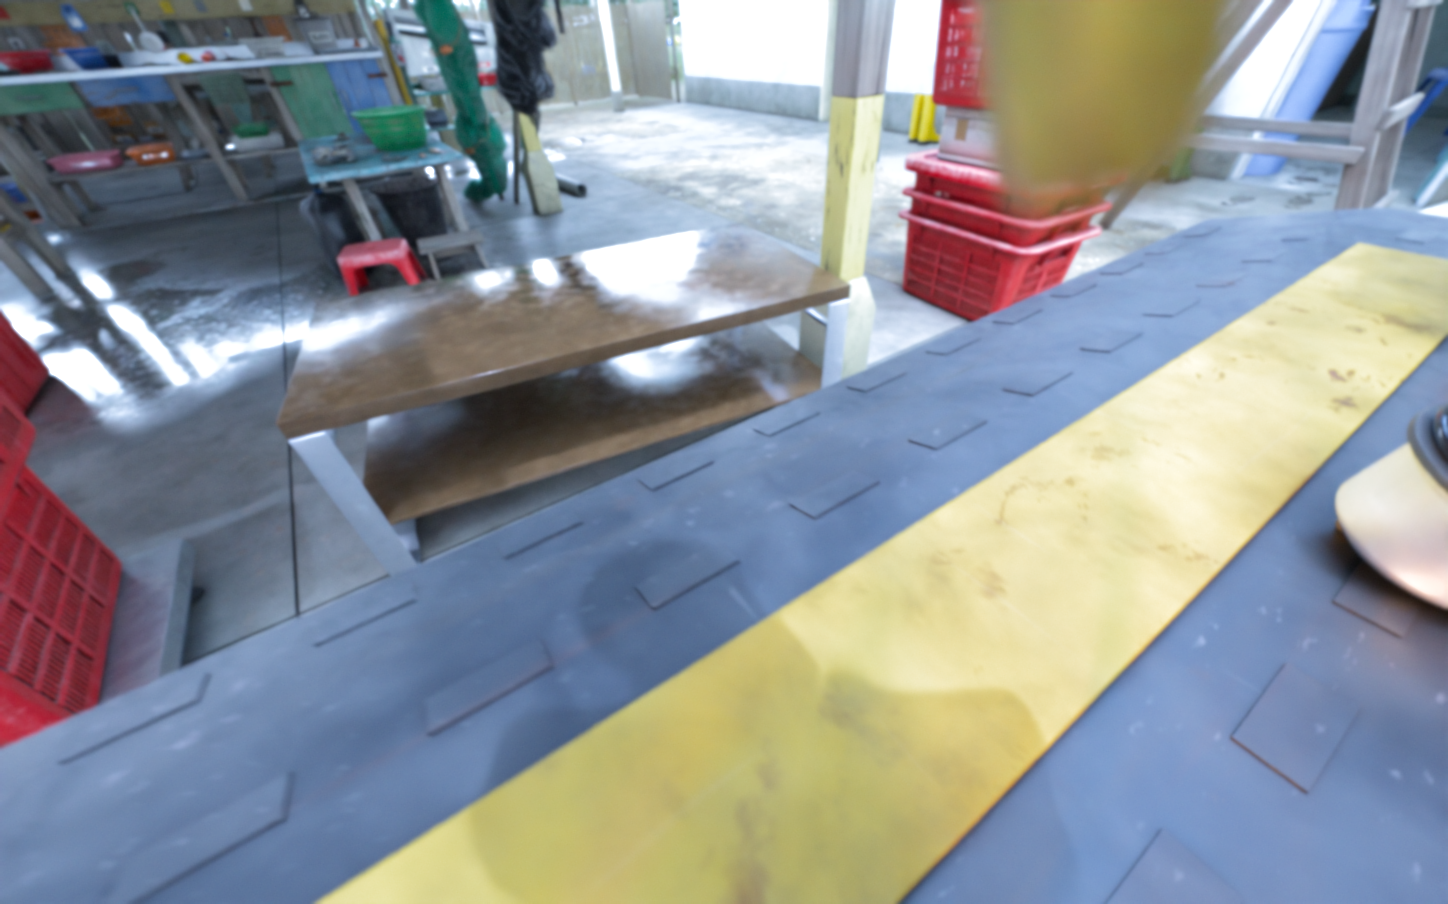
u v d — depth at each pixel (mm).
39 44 5194
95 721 257
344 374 1035
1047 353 429
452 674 236
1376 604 227
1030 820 174
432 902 159
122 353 2164
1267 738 188
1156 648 217
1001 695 199
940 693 201
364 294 1351
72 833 200
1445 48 4348
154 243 3364
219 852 180
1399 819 170
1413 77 1841
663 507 331
